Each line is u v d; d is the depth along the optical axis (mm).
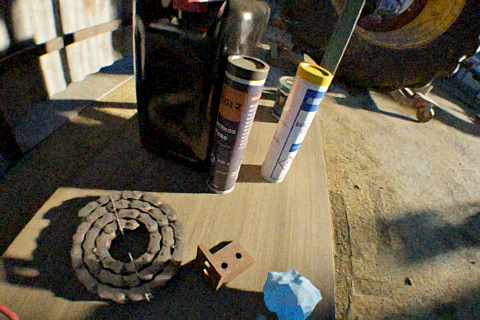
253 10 270
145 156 438
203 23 281
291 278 277
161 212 351
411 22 1545
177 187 401
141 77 327
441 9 1223
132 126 497
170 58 296
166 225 321
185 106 341
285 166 435
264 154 529
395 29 1654
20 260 228
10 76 478
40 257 243
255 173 475
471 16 1056
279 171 442
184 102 338
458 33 1164
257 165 495
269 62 1647
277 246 357
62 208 308
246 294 289
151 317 238
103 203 318
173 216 335
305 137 628
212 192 412
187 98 331
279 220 398
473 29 1096
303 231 390
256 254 339
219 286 263
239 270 308
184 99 334
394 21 1614
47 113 719
